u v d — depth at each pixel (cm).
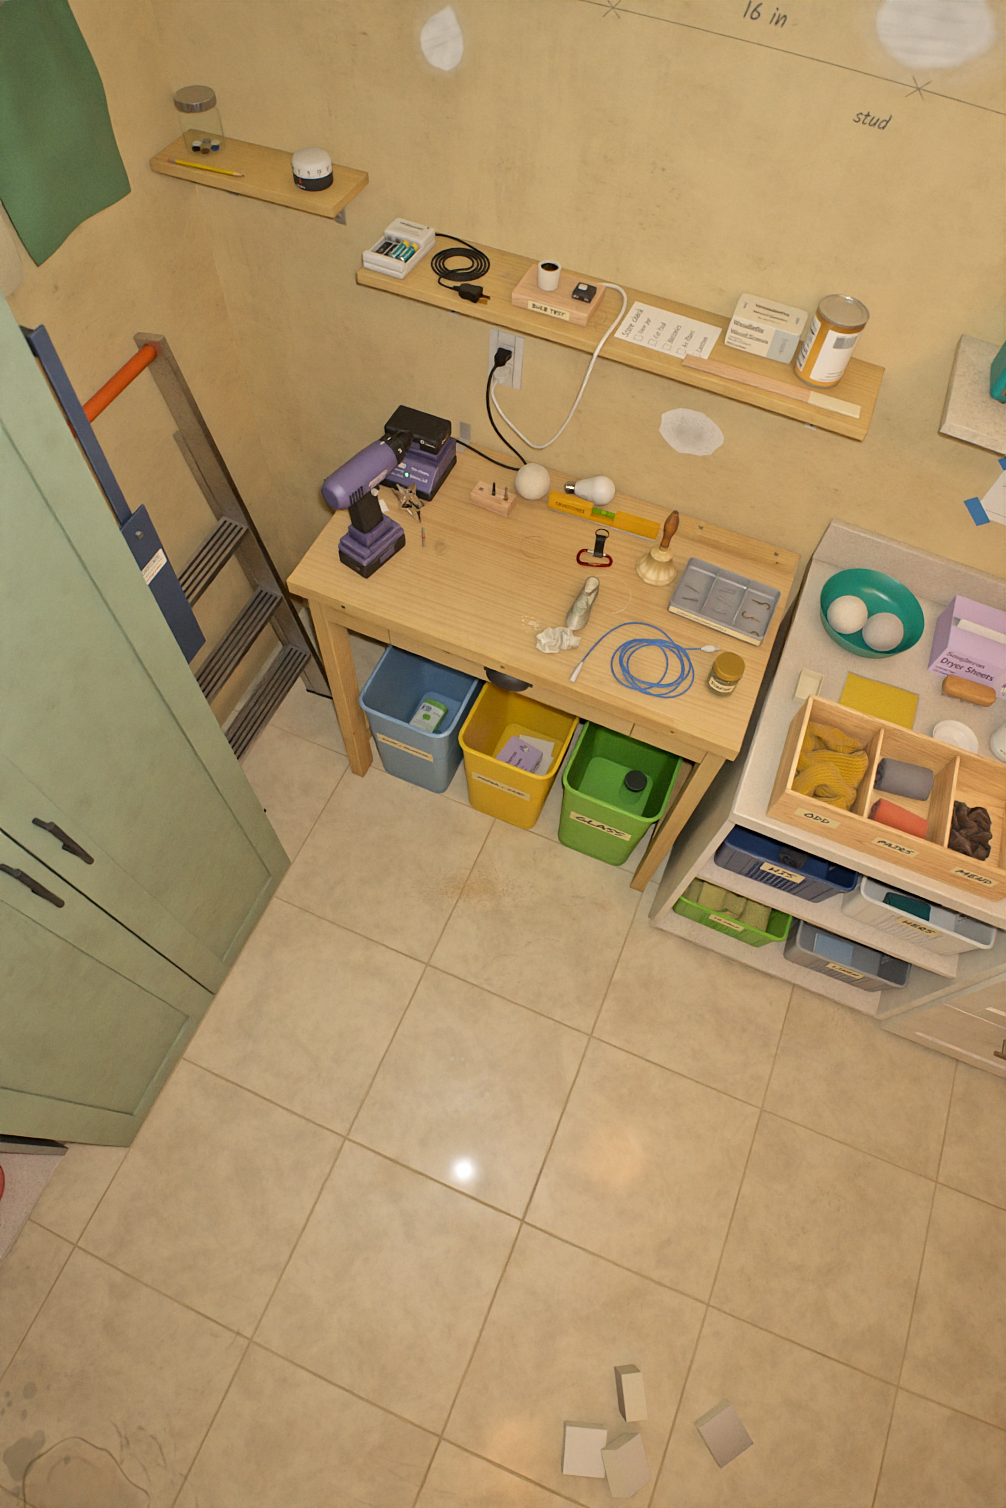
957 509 143.0
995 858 134.1
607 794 237.3
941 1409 171.4
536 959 214.5
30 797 107.2
